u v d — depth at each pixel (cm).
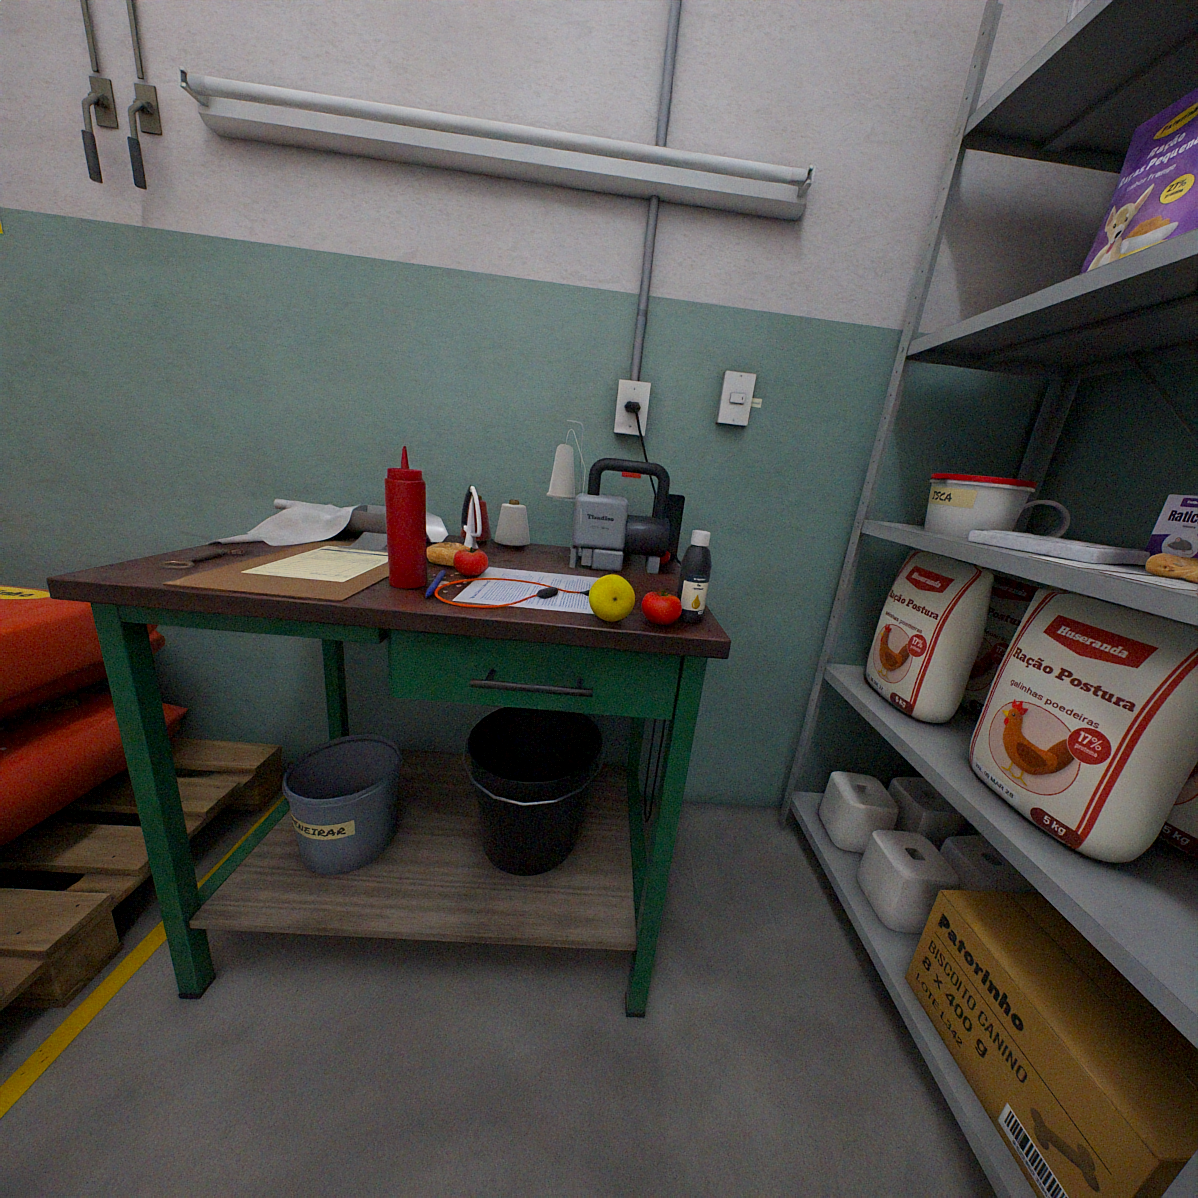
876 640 107.5
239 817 117.2
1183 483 83.4
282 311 100.5
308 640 122.5
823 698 132.1
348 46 88.3
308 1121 67.2
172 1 85.7
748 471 113.3
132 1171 61.0
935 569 96.0
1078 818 61.5
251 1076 71.2
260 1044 74.9
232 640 121.8
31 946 73.1
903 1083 79.3
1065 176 97.8
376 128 88.4
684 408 108.7
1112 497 94.8
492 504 113.7
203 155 92.4
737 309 103.0
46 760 81.3
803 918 107.3
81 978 79.0
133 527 112.8
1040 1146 60.1
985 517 87.6
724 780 139.2
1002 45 91.2
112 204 94.3
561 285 100.7
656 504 92.0
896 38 90.4
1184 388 84.6
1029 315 77.4
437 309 101.3
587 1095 73.3
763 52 90.4
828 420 110.4
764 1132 71.4
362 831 86.0
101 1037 73.6
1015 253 101.6
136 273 97.7
